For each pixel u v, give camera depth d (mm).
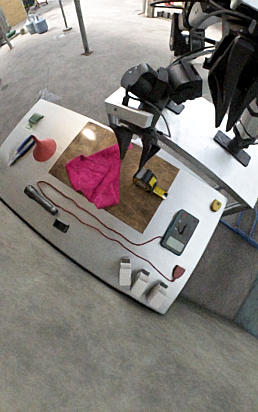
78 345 200
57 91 1748
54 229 606
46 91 1760
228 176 617
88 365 165
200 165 652
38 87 1789
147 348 285
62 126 693
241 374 245
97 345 224
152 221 606
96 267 578
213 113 680
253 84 125
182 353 315
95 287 494
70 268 519
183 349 340
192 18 198
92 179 627
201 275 1325
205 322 754
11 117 1701
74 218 613
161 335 382
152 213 610
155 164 645
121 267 518
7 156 674
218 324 836
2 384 66
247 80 136
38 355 136
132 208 615
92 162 647
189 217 571
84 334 237
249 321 1012
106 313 364
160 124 666
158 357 262
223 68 144
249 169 623
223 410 105
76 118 699
